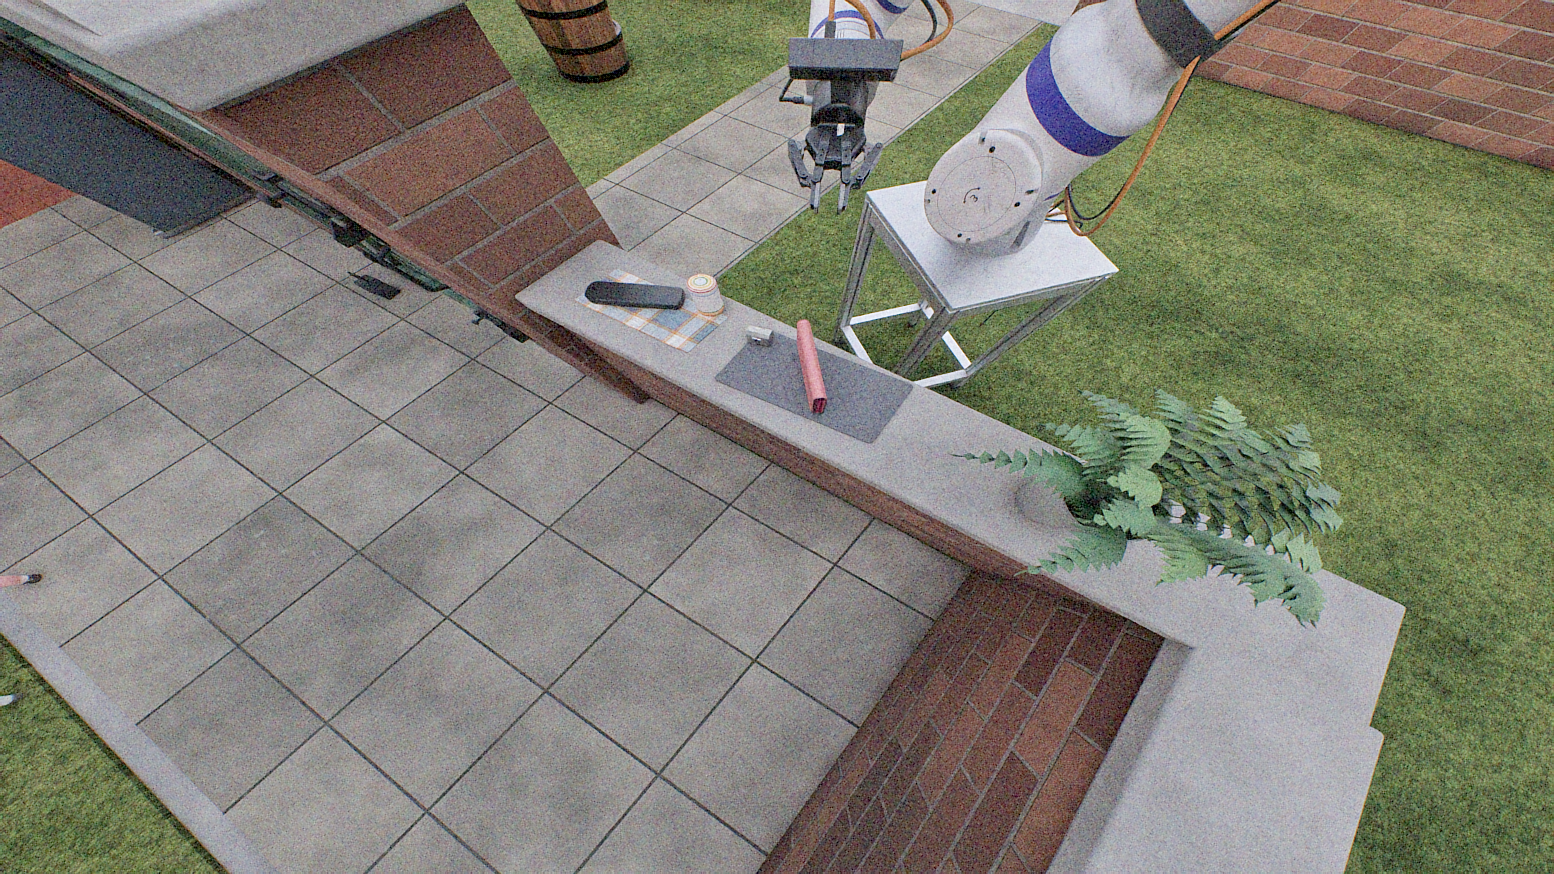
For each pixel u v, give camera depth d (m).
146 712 0.966
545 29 1.720
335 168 0.411
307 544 1.116
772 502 1.162
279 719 0.961
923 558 1.103
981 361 1.093
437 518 1.144
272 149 0.388
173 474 1.193
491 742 0.944
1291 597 0.258
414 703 0.974
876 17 0.386
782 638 1.028
